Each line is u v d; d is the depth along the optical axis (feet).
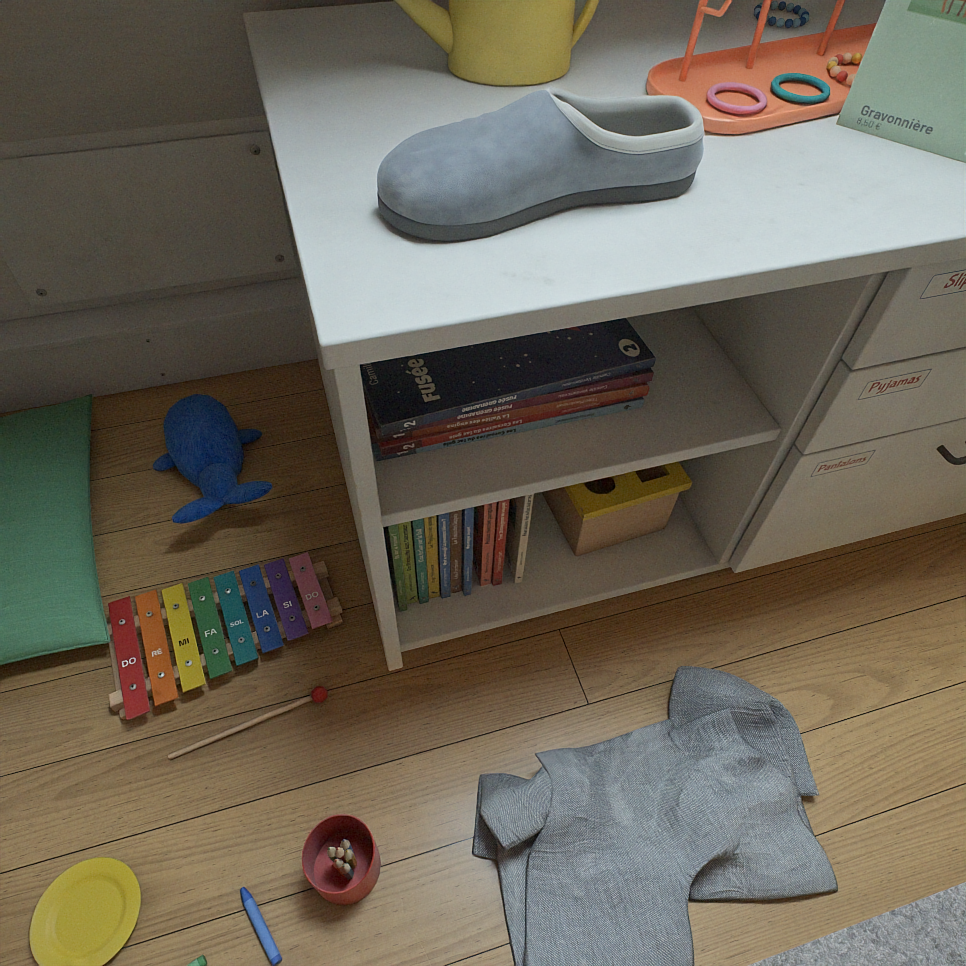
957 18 1.832
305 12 2.554
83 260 3.669
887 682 3.154
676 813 2.677
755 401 2.586
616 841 2.679
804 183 1.929
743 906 2.607
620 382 2.420
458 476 2.335
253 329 4.034
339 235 1.719
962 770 2.929
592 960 2.408
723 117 2.128
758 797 2.667
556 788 2.654
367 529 2.088
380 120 2.078
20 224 3.448
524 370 2.365
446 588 2.945
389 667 2.834
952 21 1.841
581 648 3.212
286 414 4.035
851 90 2.064
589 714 3.028
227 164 3.512
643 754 2.907
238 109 3.317
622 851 2.644
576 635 3.250
